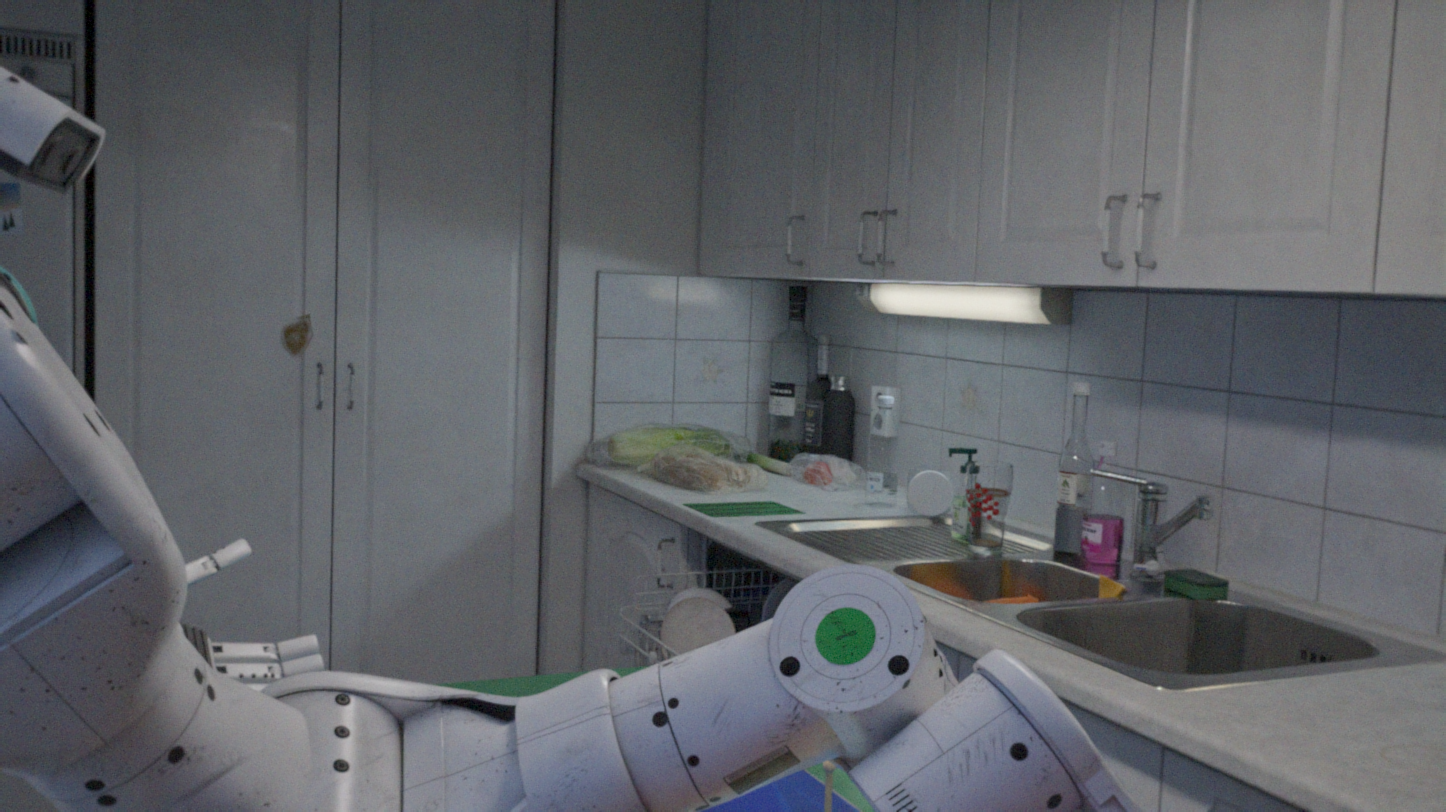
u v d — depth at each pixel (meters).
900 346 3.141
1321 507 2.056
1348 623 1.951
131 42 2.885
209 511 3.035
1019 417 2.732
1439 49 1.505
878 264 2.596
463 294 3.224
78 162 0.768
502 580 3.330
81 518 0.564
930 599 1.997
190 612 3.039
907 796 0.601
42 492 0.524
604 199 3.283
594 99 3.250
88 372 3.454
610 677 0.692
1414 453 1.908
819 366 3.365
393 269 3.152
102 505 0.524
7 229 2.771
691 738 0.651
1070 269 2.080
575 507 3.327
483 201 3.223
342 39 3.058
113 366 2.927
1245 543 2.190
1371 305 1.973
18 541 0.565
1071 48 2.078
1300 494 2.089
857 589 0.664
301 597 3.136
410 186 3.150
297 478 3.111
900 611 0.651
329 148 3.068
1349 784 1.290
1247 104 1.758
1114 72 1.995
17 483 0.514
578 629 3.360
